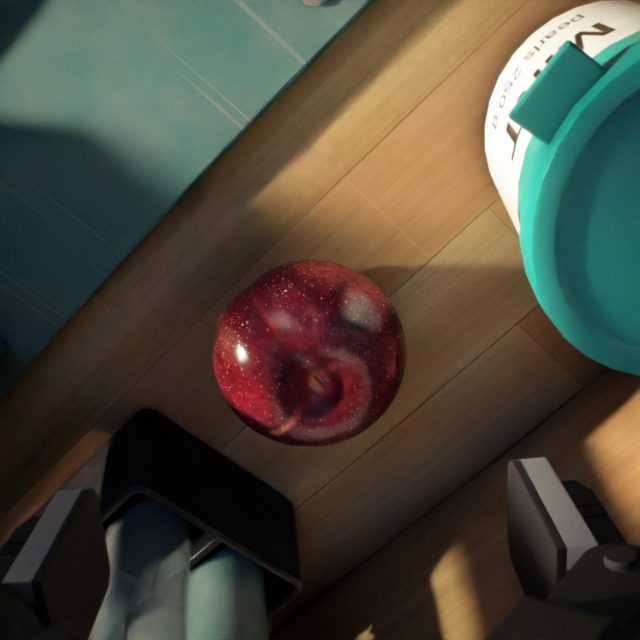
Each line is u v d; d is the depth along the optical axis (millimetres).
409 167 276
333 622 354
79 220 266
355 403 265
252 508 314
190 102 251
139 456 288
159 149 257
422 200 282
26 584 132
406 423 328
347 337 254
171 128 254
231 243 283
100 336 296
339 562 363
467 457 340
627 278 214
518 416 332
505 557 306
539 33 246
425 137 271
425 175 278
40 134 250
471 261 296
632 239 209
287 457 331
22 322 282
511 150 231
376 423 327
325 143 269
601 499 289
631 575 120
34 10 232
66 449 319
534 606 107
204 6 237
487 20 254
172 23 238
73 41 238
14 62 239
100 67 242
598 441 306
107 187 261
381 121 267
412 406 324
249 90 251
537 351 317
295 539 322
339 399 266
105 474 297
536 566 147
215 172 270
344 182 276
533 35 248
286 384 257
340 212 282
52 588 137
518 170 223
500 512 321
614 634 105
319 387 266
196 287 290
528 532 152
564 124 193
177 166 260
